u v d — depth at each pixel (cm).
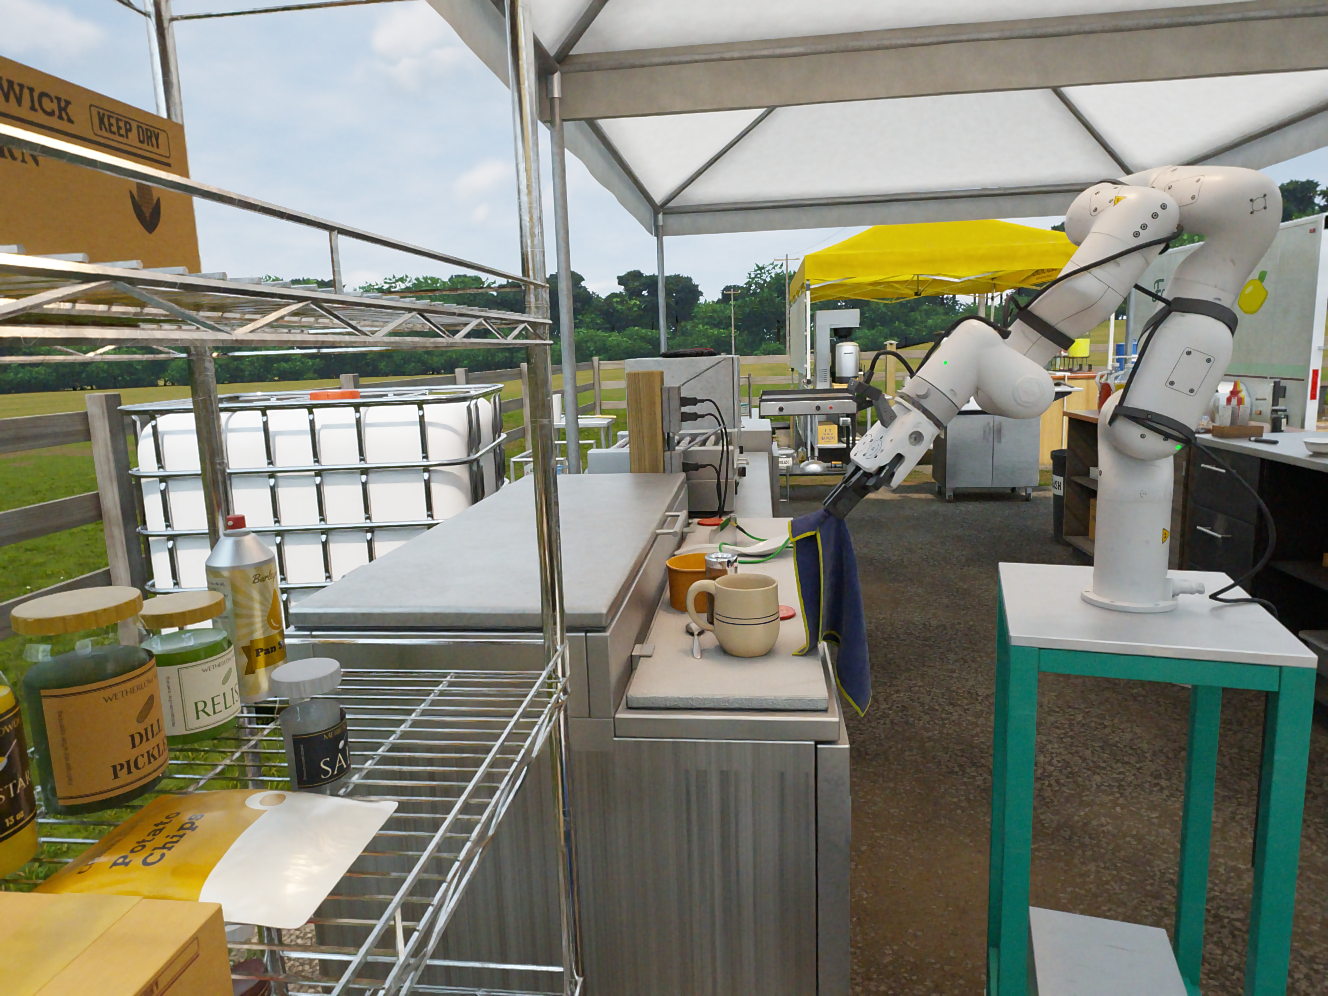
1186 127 443.8
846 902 106.3
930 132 503.5
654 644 123.1
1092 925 146.3
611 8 264.0
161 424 301.6
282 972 103.4
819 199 569.2
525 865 110.2
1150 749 273.7
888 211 571.2
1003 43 266.1
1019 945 120.0
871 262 860.4
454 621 106.2
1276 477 303.9
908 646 373.6
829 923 107.0
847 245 904.4
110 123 56.2
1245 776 255.2
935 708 309.9
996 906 156.7
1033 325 116.3
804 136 512.2
